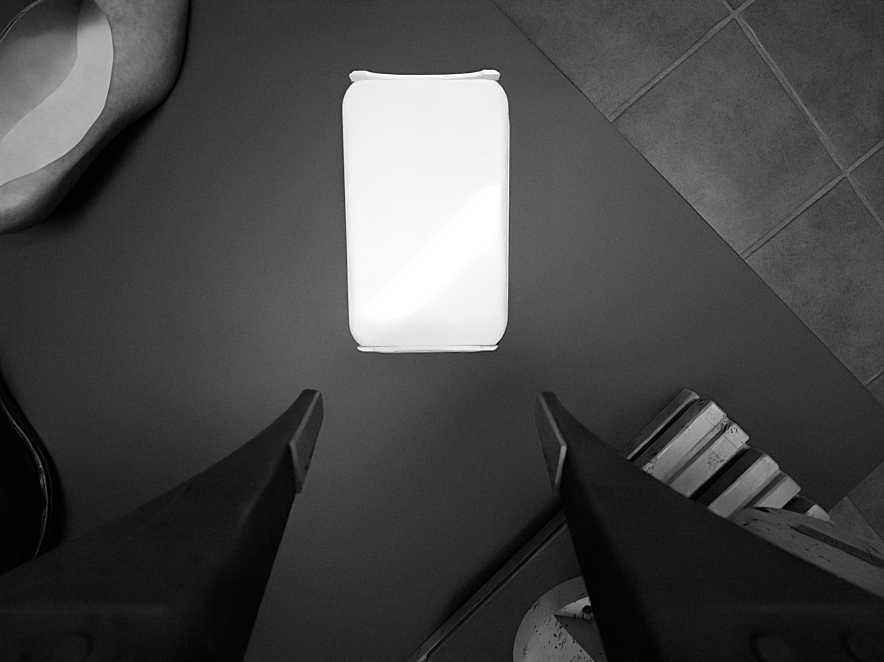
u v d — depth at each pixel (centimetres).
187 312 36.2
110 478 37.8
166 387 36.9
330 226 35.4
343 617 39.4
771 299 36.3
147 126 34.4
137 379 36.8
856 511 113.5
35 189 29.3
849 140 102.5
